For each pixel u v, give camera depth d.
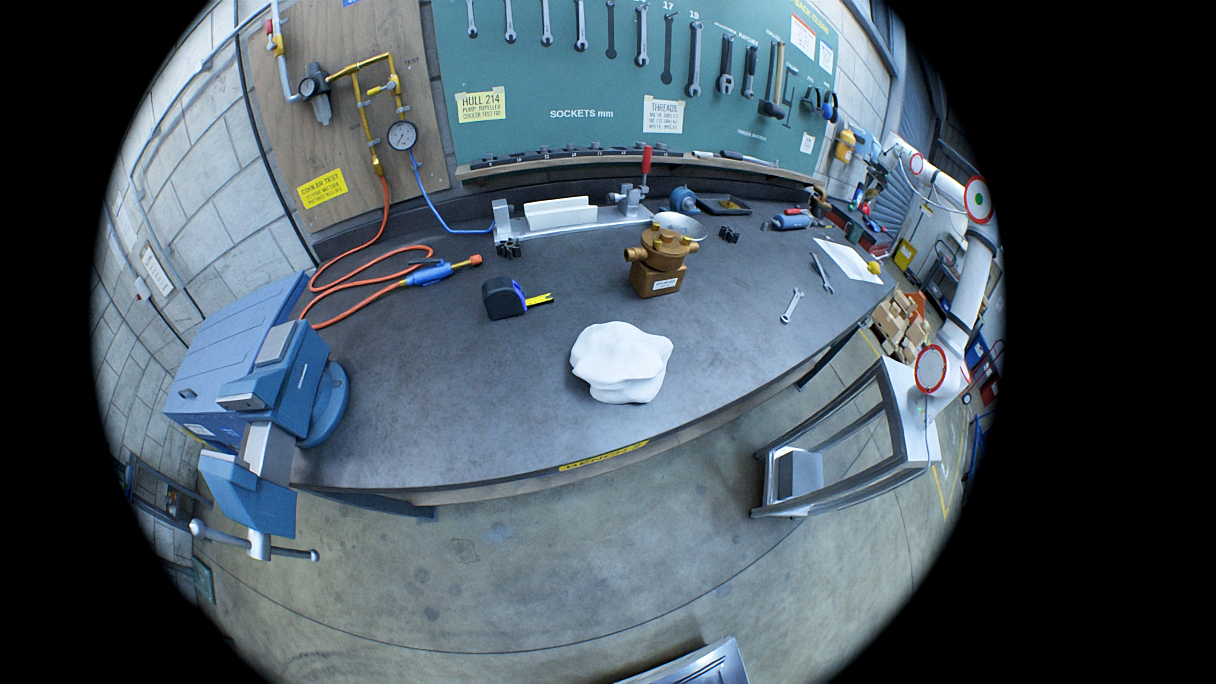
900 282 1.799
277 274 0.655
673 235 0.397
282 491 0.168
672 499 0.896
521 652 0.470
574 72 0.499
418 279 0.503
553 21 0.388
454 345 0.411
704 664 0.248
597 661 0.424
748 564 0.600
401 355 0.400
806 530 0.597
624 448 0.293
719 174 0.808
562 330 0.422
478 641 0.497
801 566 0.477
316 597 0.456
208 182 0.305
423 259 0.494
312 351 0.311
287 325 0.284
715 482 0.909
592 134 0.636
